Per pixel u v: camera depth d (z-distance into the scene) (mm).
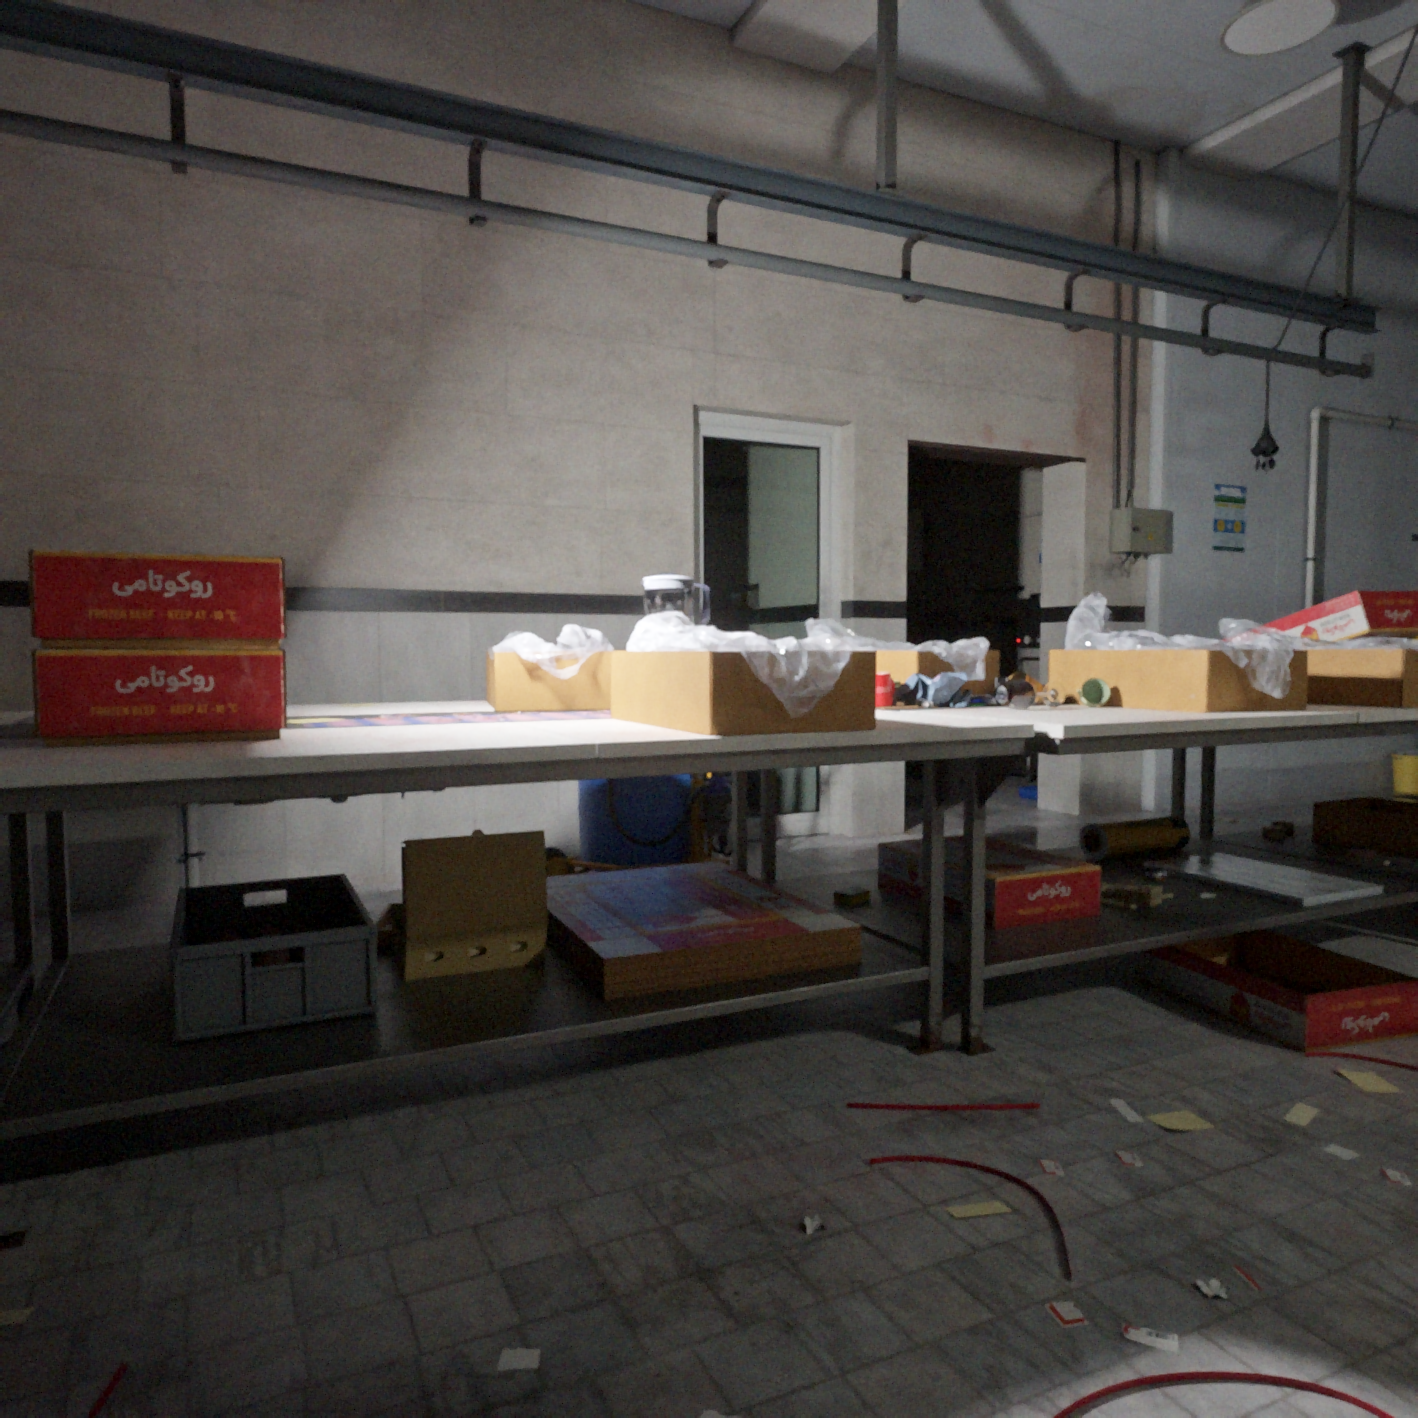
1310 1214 1844
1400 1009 2667
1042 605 6537
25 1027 2180
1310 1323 1545
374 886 4457
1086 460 6183
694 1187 1943
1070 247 4480
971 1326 1541
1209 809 4335
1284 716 2563
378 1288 1637
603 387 4846
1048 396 6027
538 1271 1681
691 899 2875
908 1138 2136
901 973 2541
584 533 4846
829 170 5309
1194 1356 1474
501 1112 2262
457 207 3328
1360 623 3551
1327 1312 1571
